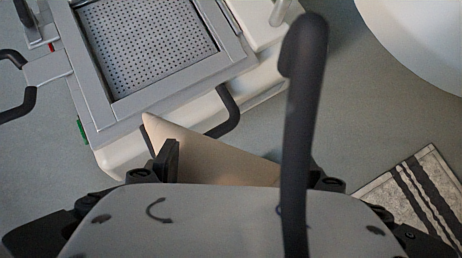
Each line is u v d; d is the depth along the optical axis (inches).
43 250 5.04
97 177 17.23
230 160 8.37
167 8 16.80
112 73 15.03
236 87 15.84
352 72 21.65
